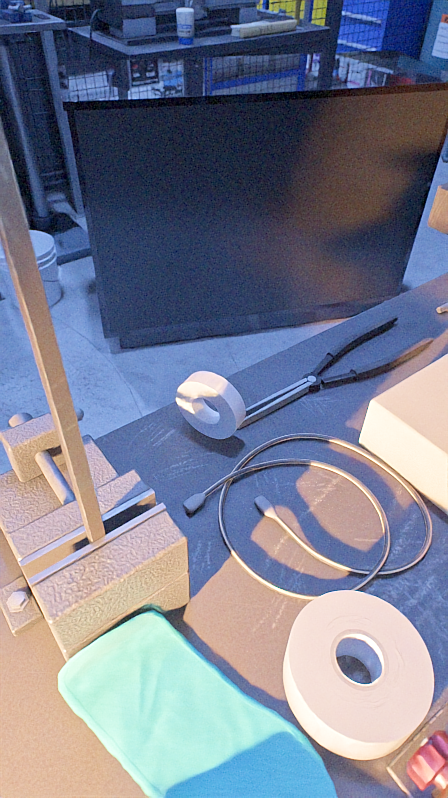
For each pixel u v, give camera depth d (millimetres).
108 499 381
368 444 538
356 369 617
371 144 1721
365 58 1859
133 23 2215
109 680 380
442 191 988
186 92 1516
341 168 1750
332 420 575
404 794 339
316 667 354
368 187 1822
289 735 357
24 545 353
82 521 367
